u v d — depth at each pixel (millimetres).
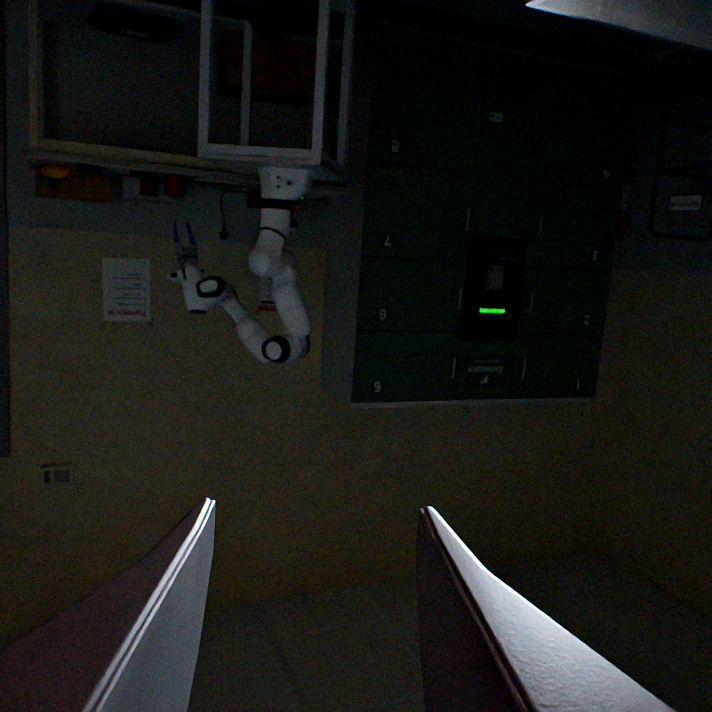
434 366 3396
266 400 3607
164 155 2671
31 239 3045
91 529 3375
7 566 3253
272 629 3526
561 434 4444
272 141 3379
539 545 4538
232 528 3663
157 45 3103
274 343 2481
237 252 3408
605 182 3602
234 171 2785
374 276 3181
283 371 3615
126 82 3081
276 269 2479
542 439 4390
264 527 3736
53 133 3004
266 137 3364
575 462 4532
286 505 3764
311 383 3691
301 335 2519
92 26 2714
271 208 2469
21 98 2933
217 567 3670
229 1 3178
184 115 3200
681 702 3171
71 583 3385
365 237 3128
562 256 3580
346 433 3829
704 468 4007
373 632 3563
